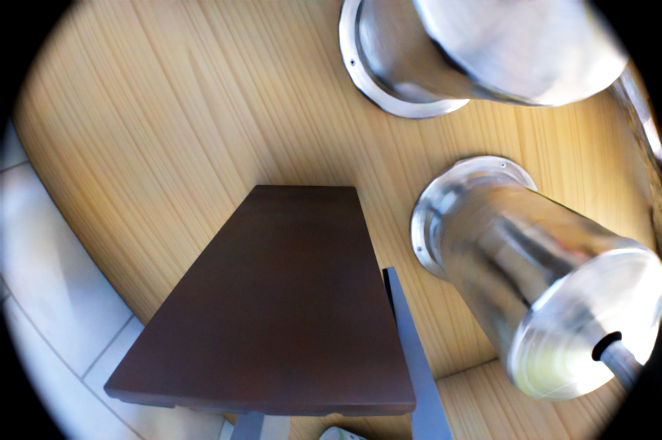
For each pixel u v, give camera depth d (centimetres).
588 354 10.2
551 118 18.9
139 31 16.6
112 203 20.9
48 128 18.6
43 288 17.6
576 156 19.9
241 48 17.3
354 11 16.2
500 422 21.8
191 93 18.2
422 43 7.6
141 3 16.0
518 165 19.8
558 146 19.6
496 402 23.4
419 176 20.4
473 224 15.8
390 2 8.6
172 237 22.0
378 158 19.9
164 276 23.3
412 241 21.9
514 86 7.2
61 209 21.0
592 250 9.7
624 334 9.9
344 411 6.0
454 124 19.1
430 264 22.6
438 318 25.1
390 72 13.6
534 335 10.3
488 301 12.9
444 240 18.2
